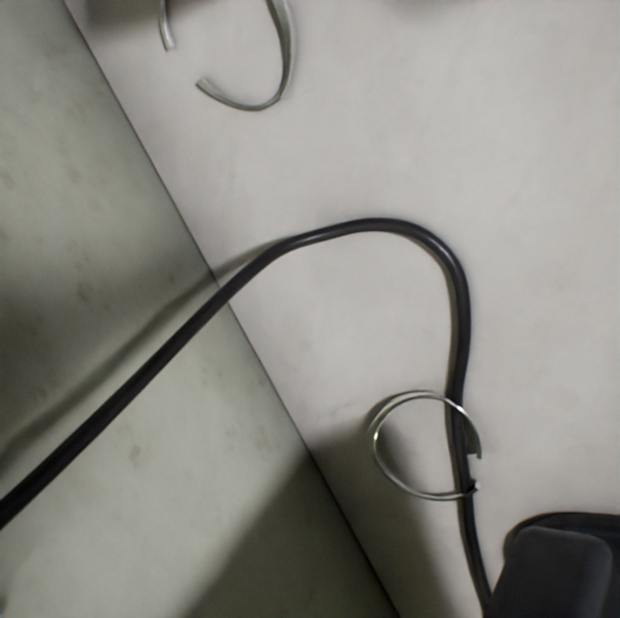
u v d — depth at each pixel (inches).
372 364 11.77
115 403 7.40
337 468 13.44
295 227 11.07
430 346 11.06
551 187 8.98
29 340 9.10
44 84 10.28
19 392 8.81
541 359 10.29
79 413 9.48
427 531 13.20
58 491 8.94
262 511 12.12
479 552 12.66
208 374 11.78
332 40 9.30
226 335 12.40
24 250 9.35
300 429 13.36
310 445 13.46
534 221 9.30
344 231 10.36
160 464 10.45
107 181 10.88
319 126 10.01
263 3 9.47
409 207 10.02
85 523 9.16
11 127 9.63
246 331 12.70
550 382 10.41
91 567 9.09
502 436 11.31
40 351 9.20
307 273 11.42
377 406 12.19
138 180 11.45
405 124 9.43
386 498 13.25
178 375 11.19
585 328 9.74
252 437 12.35
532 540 6.82
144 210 11.41
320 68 9.57
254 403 12.61
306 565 12.78
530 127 8.73
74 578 8.85
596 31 7.89
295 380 12.77
